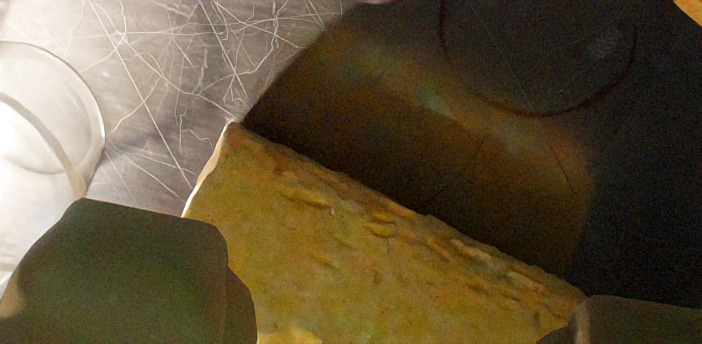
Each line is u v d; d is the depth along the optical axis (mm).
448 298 259
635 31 256
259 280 255
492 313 258
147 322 64
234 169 269
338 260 258
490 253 279
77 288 65
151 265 66
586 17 259
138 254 67
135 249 67
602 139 276
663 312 68
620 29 257
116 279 65
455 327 254
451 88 285
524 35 269
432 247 272
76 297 65
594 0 256
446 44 279
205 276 68
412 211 287
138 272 66
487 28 272
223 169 266
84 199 75
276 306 254
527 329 257
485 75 279
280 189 269
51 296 65
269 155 279
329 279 256
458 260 268
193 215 259
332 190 275
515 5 265
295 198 270
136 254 67
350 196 276
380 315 253
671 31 252
